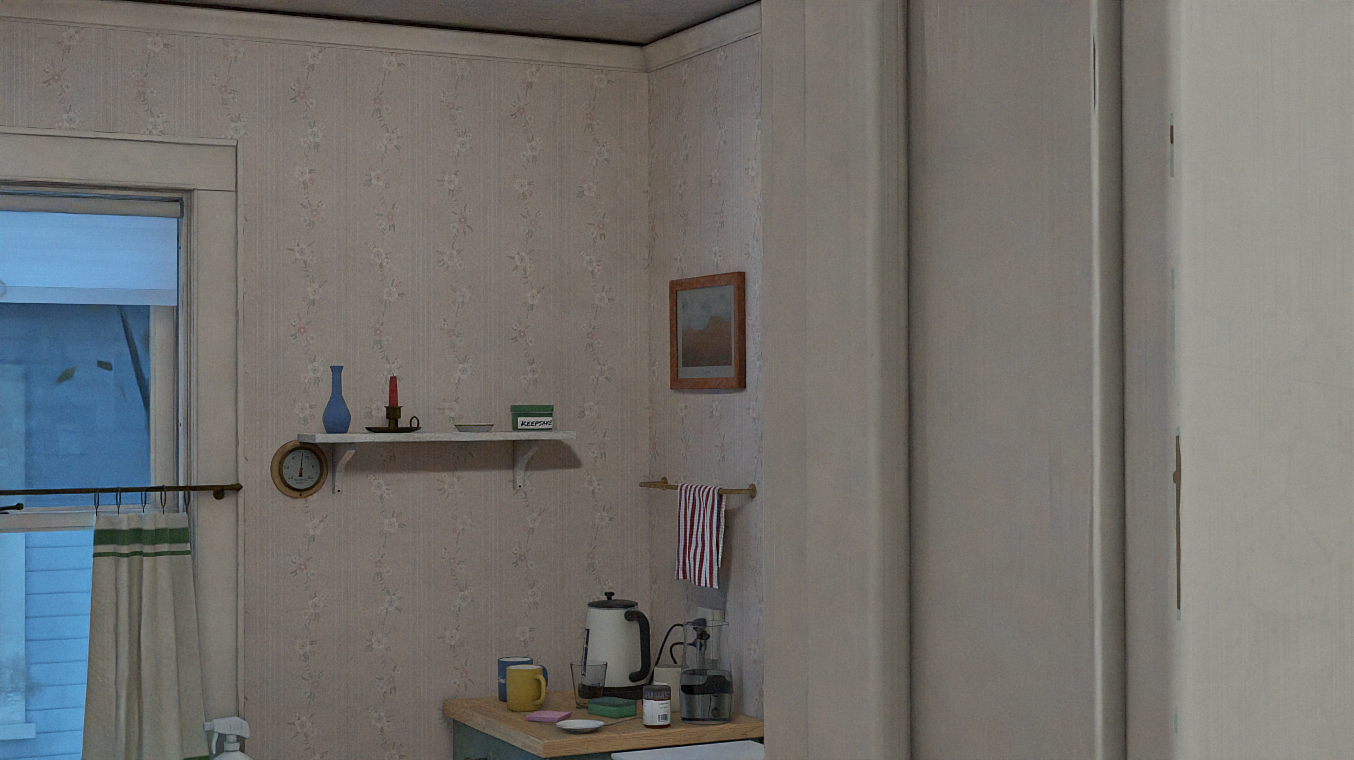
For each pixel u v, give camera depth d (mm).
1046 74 417
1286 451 402
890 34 462
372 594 4331
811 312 484
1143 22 398
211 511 4149
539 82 4531
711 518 4177
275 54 4245
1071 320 409
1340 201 410
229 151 4175
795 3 516
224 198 4170
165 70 4135
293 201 4259
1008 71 430
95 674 4026
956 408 448
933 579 456
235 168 4181
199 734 4103
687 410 4462
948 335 451
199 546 4136
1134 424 400
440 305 4412
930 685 457
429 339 4399
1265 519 399
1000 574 432
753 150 4176
